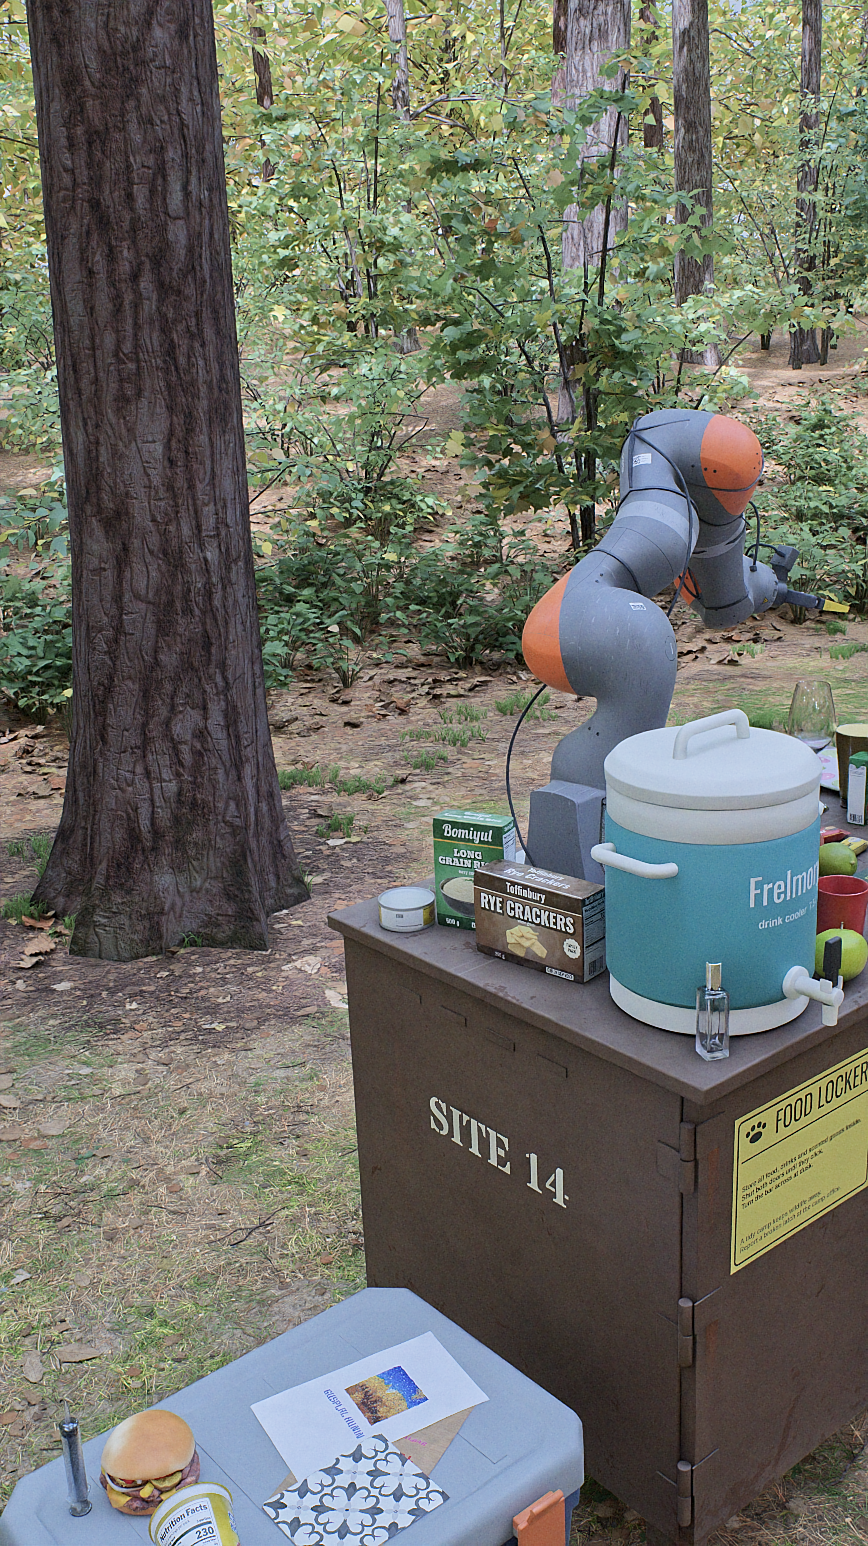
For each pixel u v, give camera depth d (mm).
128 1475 1600
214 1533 1496
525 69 17838
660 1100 1768
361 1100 2311
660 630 2173
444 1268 2233
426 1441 1704
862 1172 2005
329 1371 1828
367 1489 1637
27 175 33598
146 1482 1616
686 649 7531
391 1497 1623
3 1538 1613
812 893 1796
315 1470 1667
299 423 10257
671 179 26505
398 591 8214
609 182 6954
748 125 32059
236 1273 2777
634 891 1787
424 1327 1898
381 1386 1794
